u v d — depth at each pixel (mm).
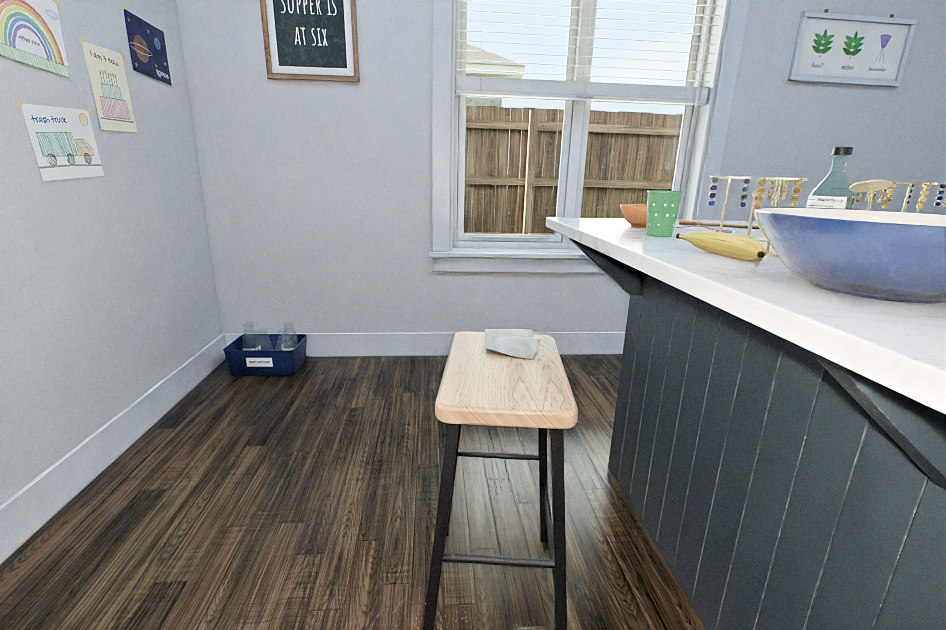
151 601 1149
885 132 2604
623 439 1596
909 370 355
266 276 2536
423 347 2720
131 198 1816
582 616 1141
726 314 1040
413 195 2480
